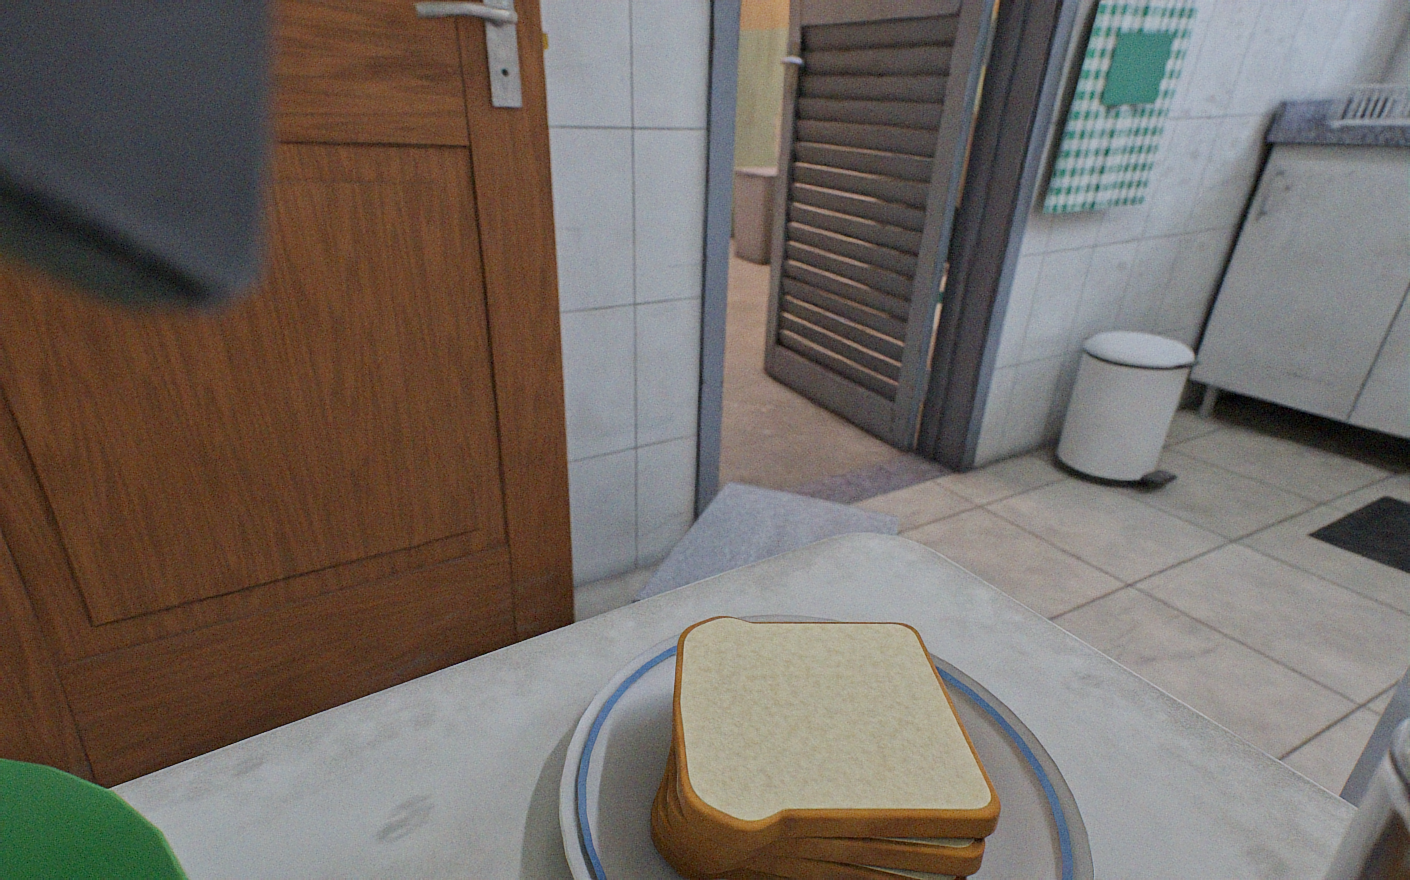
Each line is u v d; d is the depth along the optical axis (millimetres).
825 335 2610
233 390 1057
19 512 999
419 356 1162
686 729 288
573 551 1634
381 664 1326
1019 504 2096
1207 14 2044
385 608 1290
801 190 2599
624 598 1645
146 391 1011
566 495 1390
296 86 971
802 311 2714
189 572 1117
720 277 1555
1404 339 2230
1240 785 350
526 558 1396
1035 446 2416
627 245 1434
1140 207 2217
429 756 343
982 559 1840
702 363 1613
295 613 1216
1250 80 2244
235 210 52
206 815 318
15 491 989
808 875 271
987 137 1952
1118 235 2216
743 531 1426
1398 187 2185
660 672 372
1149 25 1874
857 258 2423
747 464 2255
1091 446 2199
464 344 1193
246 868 298
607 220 1396
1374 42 2481
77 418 988
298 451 1127
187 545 1103
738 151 5374
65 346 956
